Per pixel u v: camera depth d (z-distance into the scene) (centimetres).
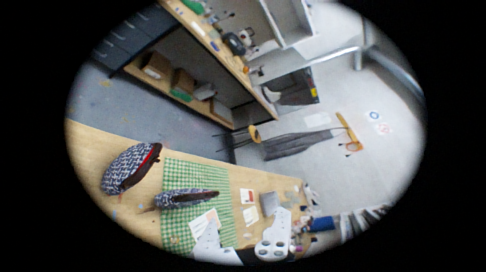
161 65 141.1
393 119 154.2
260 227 53.8
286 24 146.5
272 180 87.6
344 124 177.1
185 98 164.6
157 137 138.0
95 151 22.6
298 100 217.6
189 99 167.2
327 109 198.2
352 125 173.6
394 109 158.2
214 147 209.0
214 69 192.5
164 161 34.1
